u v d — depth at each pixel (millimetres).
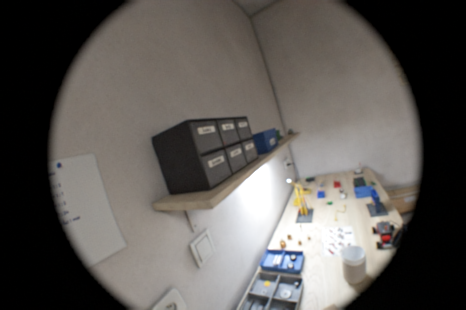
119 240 309
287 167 1448
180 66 582
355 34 1197
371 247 579
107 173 324
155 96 467
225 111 784
